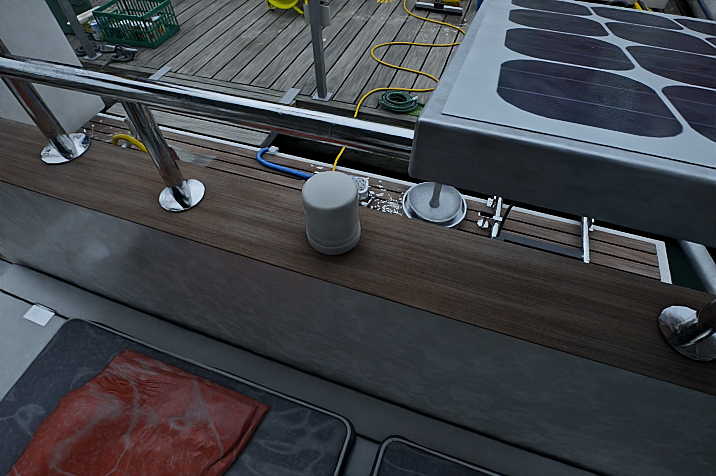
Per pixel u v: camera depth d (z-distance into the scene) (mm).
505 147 115
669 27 274
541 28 235
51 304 786
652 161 106
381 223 437
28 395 609
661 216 111
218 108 320
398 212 1514
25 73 372
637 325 354
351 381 649
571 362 360
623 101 141
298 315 503
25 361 710
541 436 544
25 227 631
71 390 608
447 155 122
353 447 615
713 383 319
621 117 129
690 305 365
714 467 433
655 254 1372
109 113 1993
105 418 548
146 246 503
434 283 387
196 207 458
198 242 427
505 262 401
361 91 2074
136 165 508
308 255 411
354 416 645
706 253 1472
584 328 353
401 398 627
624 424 424
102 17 2489
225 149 1775
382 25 2567
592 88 151
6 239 737
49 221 564
